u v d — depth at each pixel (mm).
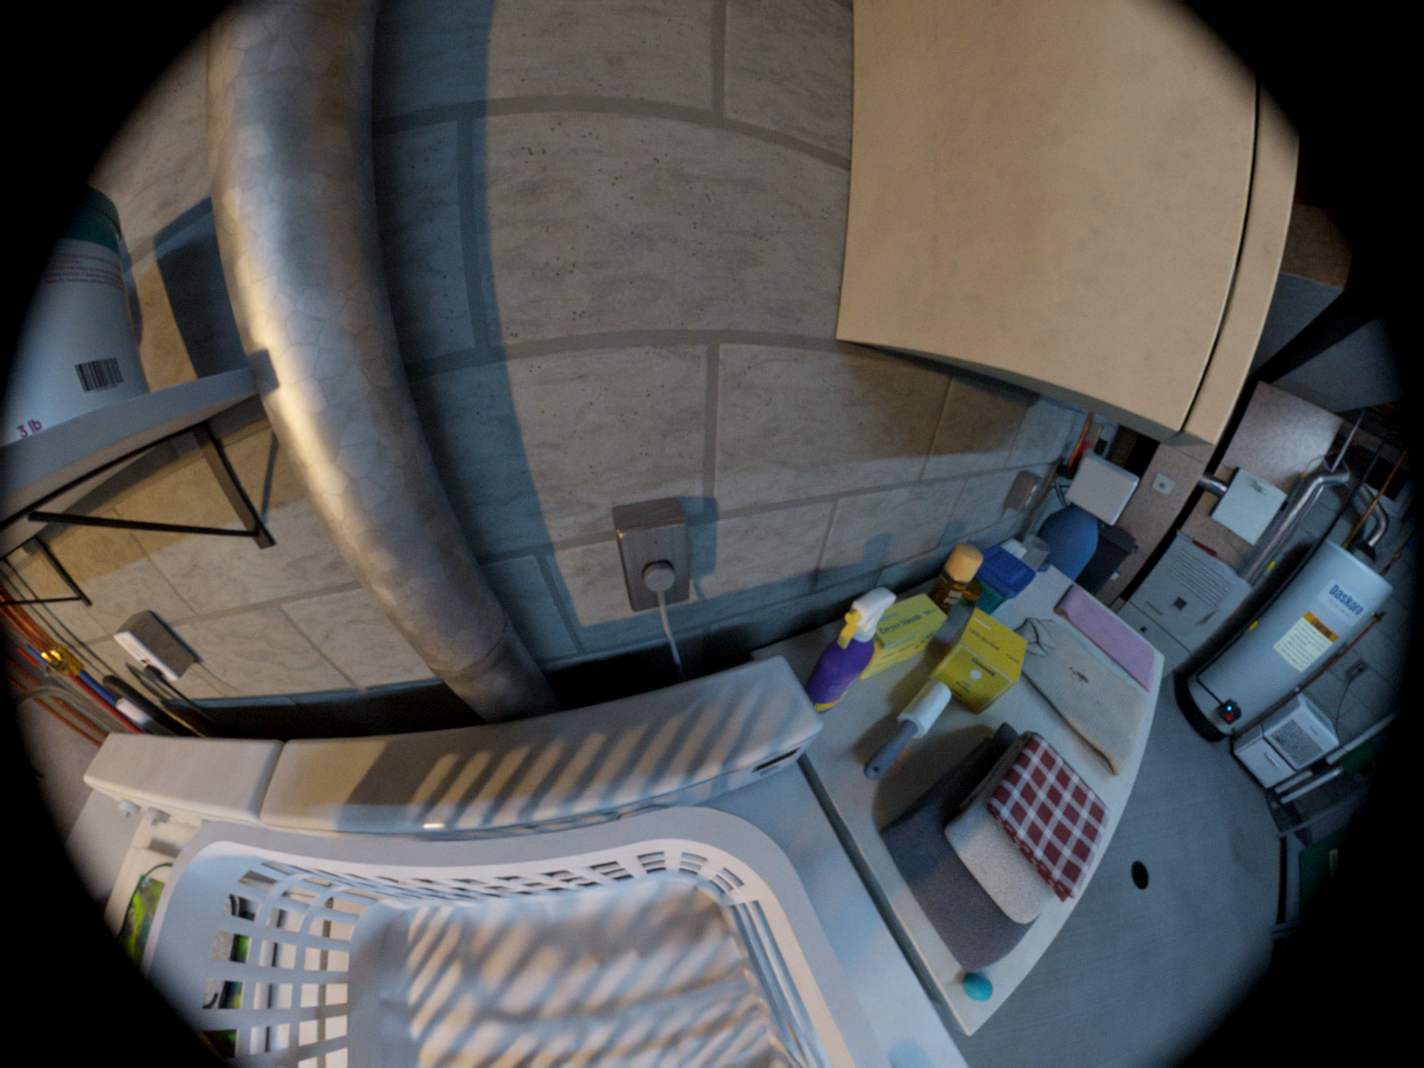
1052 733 349
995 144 81
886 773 364
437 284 157
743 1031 114
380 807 174
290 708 274
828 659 396
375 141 72
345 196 64
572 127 123
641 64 101
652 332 242
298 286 67
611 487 310
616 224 180
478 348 198
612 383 254
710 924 216
